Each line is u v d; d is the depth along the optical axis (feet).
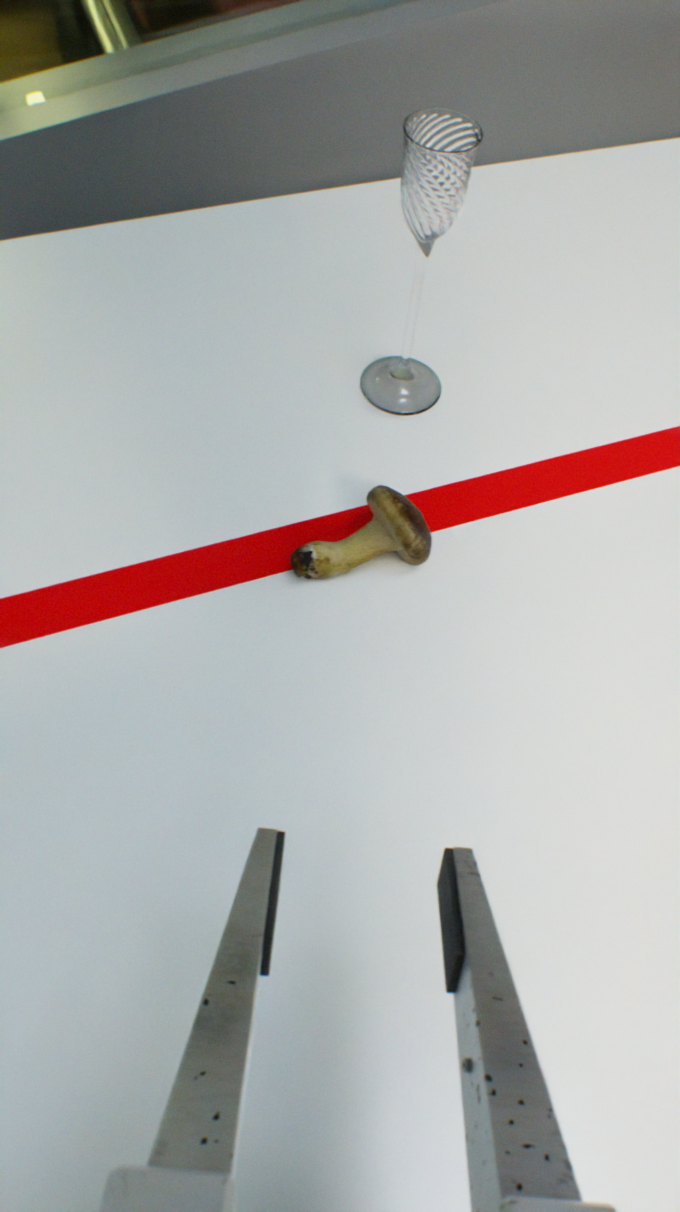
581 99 2.264
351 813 1.099
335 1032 0.968
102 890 1.028
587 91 2.250
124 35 2.274
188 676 1.180
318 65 1.962
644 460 1.447
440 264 1.671
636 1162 0.922
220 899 1.033
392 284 1.630
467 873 0.674
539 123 2.281
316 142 2.113
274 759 1.128
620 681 1.227
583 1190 0.906
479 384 1.510
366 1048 0.961
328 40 1.954
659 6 2.121
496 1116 0.494
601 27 2.117
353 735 1.154
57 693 1.153
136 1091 0.923
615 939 1.042
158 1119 0.911
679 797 1.143
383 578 1.286
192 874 1.045
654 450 1.460
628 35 2.158
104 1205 0.420
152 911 1.020
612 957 1.031
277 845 0.681
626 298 1.662
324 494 1.359
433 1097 0.941
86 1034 0.947
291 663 1.202
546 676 1.222
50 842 1.052
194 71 1.931
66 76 1.958
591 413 1.495
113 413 1.413
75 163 1.954
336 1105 0.930
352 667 1.206
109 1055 0.939
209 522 1.315
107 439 1.384
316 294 1.600
